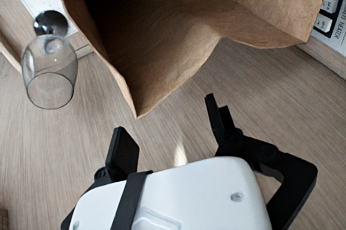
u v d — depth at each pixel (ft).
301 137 0.785
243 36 0.497
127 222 0.271
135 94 0.480
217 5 0.691
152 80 0.475
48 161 0.968
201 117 0.949
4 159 1.038
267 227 0.217
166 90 0.444
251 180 0.265
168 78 0.459
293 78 0.977
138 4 0.749
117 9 0.832
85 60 1.460
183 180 0.300
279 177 0.330
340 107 0.821
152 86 0.469
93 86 1.249
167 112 1.007
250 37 0.498
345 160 0.682
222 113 0.466
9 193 0.892
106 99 1.152
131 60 0.571
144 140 0.935
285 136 0.805
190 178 0.297
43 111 1.213
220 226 0.230
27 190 0.886
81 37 1.386
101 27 0.775
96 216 0.313
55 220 0.773
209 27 0.457
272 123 0.854
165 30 0.566
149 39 0.593
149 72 0.498
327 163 0.696
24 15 1.109
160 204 0.283
